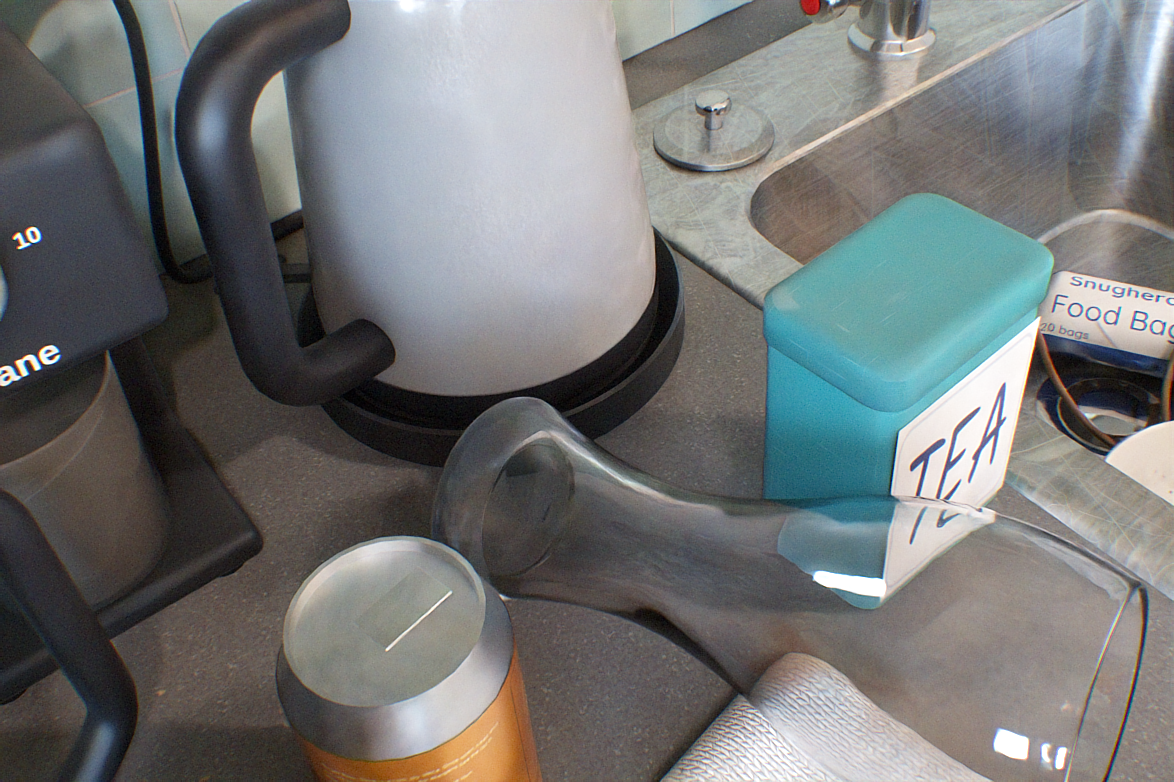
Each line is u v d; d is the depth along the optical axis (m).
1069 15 0.776
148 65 0.529
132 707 0.399
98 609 0.461
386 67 0.428
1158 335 0.738
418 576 0.342
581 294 0.500
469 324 0.489
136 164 0.602
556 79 0.447
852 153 0.706
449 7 0.415
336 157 0.461
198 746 0.439
